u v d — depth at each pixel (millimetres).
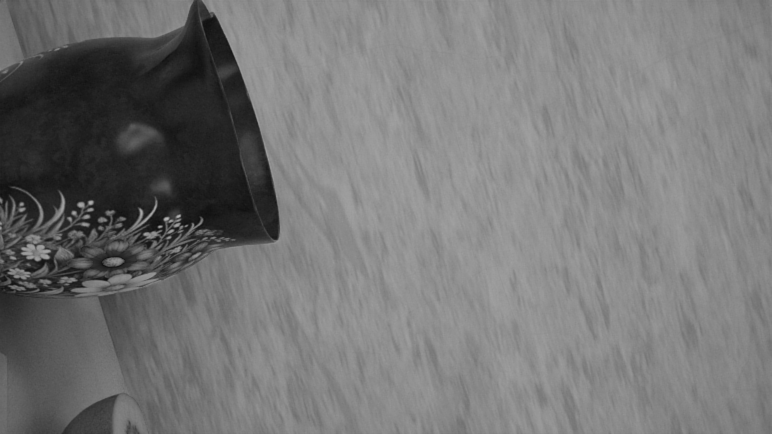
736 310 487
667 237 484
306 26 474
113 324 485
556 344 488
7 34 441
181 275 483
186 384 488
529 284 485
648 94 478
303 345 487
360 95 477
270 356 487
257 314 485
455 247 483
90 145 289
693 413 491
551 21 475
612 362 489
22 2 472
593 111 479
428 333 487
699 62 477
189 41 279
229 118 289
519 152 480
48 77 299
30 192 290
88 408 349
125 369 487
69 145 289
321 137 479
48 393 374
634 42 476
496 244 484
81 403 404
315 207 481
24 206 291
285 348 487
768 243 485
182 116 293
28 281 311
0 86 304
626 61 477
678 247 484
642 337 488
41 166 289
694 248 484
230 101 379
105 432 337
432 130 479
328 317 486
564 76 477
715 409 491
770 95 479
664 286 486
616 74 477
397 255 484
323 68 476
